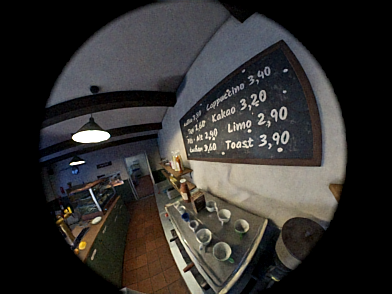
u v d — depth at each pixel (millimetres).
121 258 472
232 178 509
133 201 2625
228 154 482
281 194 241
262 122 272
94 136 457
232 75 299
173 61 456
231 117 400
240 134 383
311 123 108
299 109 132
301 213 140
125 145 2643
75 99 262
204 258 198
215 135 538
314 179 116
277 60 115
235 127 397
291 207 190
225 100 396
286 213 206
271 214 278
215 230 343
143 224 1488
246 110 318
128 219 1472
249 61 200
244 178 428
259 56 156
